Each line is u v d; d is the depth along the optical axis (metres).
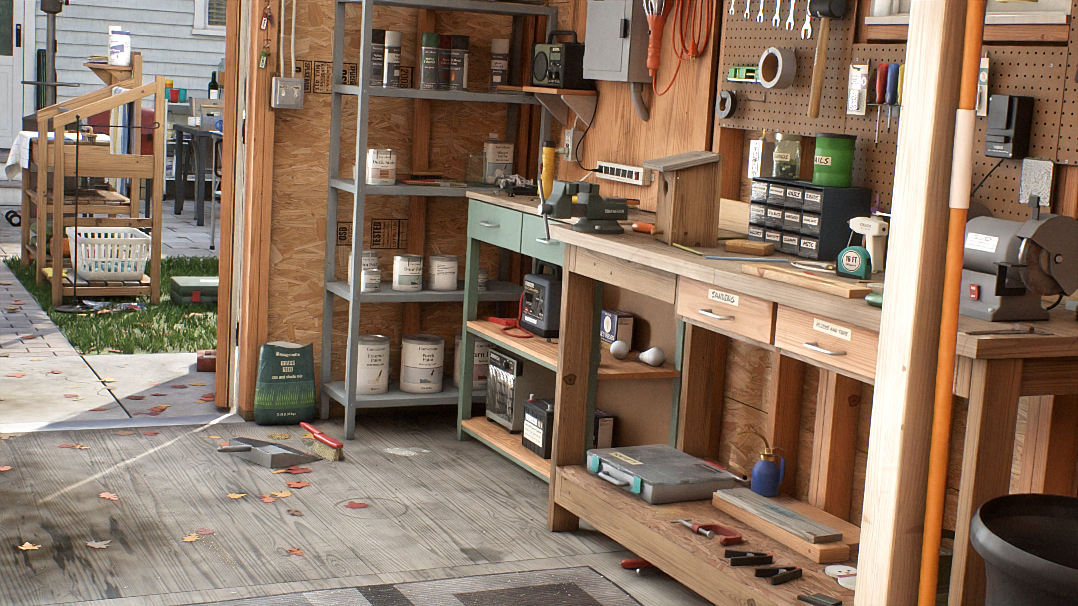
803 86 4.105
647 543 3.908
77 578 3.791
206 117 11.545
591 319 4.359
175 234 10.993
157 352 6.689
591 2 5.000
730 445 4.656
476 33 5.768
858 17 3.924
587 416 4.553
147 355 6.600
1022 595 2.338
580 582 3.983
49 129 10.812
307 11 5.473
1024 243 2.867
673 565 3.791
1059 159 3.263
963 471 2.828
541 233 4.763
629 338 4.936
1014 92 3.384
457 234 5.867
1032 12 3.433
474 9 5.332
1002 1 3.500
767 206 4.001
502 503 4.680
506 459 5.212
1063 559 2.575
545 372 5.243
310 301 5.653
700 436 4.588
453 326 5.922
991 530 2.520
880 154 3.811
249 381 5.509
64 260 8.323
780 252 3.948
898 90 3.668
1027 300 2.974
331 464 5.009
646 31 4.792
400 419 5.702
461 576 3.985
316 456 5.090
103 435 5.200
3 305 7.626
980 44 2.435
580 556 4.212
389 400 5.396
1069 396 3.338
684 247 3.861
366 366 5.436
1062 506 2.595
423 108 5.630
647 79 4.821
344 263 5.687
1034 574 2.283
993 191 3.447
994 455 2.814
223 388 5.625
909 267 2.516
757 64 4.304
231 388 5.630
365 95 5.176
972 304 3.003
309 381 5.521
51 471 4.725
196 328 7.336
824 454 4.074
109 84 8.916
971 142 2.450
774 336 3.377
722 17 4.512
